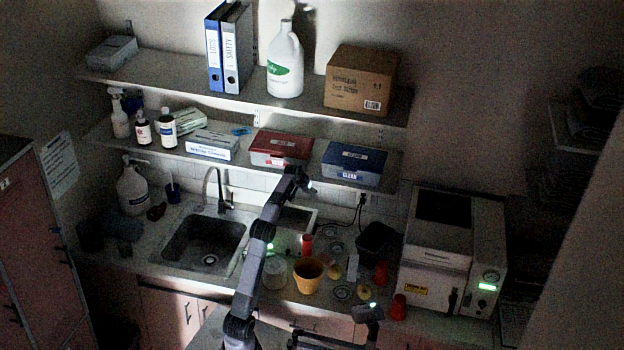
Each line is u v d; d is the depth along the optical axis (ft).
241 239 9.050
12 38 6.729
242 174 9.470
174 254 9.209
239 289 6.485
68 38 7.758
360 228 9.044
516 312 8.000
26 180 5.890
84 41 8.124
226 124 8.813
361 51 7.240
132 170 9.081
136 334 8.978
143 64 7.974
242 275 6.491
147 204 9.439
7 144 5.802
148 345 9.753
